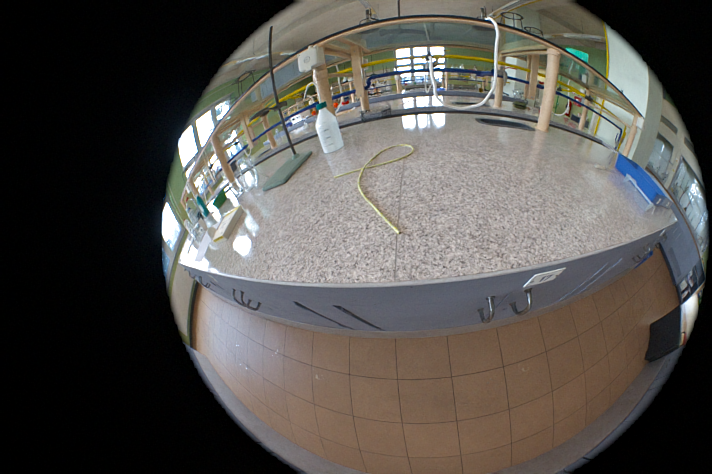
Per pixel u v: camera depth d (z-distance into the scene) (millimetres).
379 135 486
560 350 723
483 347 819
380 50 573
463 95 2178
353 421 483
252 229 238
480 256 192
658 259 921
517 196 261
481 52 4227
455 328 658
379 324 480
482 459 297
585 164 391
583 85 636
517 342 813
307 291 184
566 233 209
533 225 220
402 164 334
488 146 396
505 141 431
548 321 865
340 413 504
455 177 295
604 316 779
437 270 182
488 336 858
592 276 413
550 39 1852
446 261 189
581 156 437
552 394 538
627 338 569
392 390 661
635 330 570
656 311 532
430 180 290
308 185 317
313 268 183
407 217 234
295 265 185
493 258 189
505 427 457
